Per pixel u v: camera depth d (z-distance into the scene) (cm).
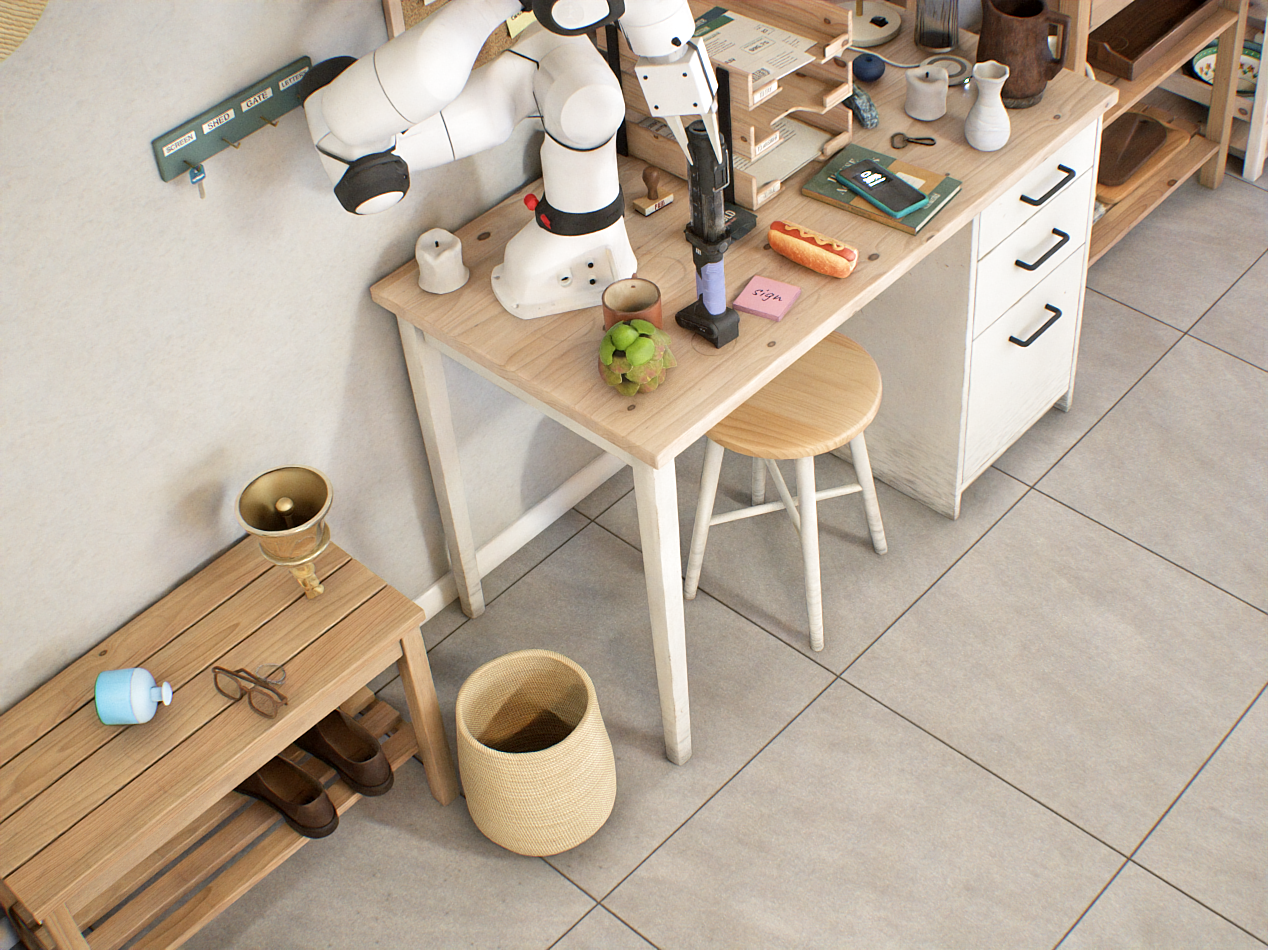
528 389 247.6
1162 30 357.2
